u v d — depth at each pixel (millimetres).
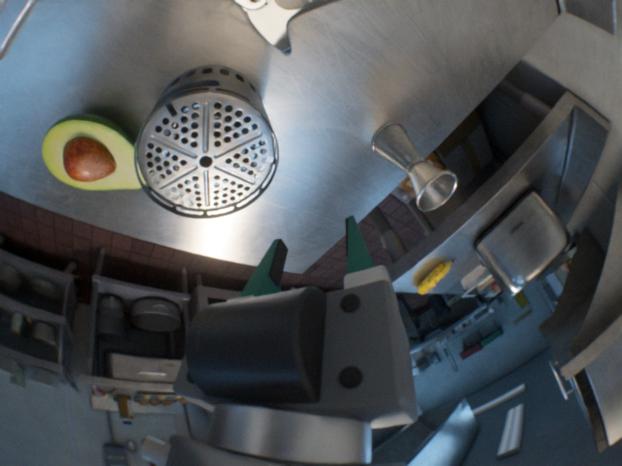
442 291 901
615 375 166
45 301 1056
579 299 596
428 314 5527
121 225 231
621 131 219
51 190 158
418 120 269
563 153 459
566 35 212
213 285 1948
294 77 193
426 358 5155
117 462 663
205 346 62
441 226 530
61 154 114
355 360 58
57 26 69
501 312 4257
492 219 543
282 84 194
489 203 465
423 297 4759
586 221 612
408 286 653
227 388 57
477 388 3978
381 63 204
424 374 5025
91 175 132
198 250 308
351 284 95
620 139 234
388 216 2042
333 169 286
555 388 1586
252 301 72
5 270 660
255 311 65
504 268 513
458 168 1090
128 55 124
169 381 1003
